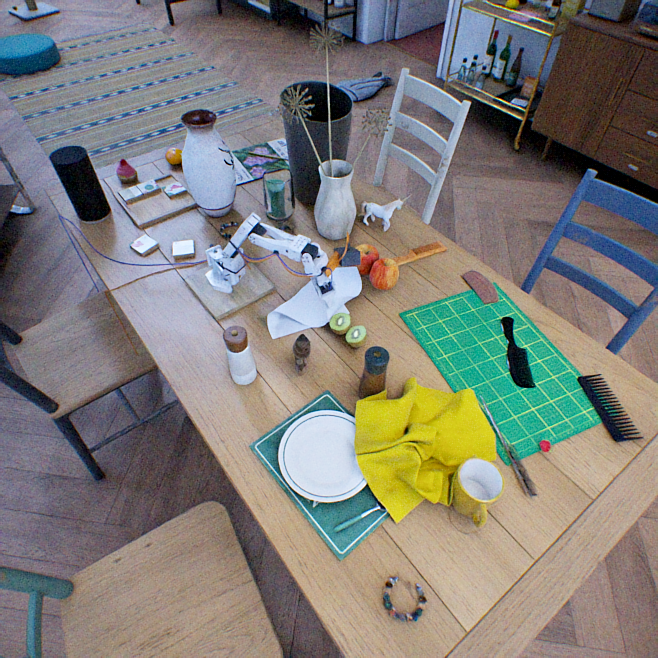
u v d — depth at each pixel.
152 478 1.686
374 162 3.068
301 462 0.926
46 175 2.947
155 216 1.434
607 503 0.889
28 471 1.700
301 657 1.347
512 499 0.893
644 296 2.291
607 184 1.300
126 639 0.992
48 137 3.243
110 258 1.329
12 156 3.091
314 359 1.104
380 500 0.873
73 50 4.259
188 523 1.146
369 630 0.755
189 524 1.144
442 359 1.102
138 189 1.516
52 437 1.788
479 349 1.121
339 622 0.762
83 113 3.474
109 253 1.342
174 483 1.675
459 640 0.747
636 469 0.933
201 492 1.654
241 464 0.935
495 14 2.856
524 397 1.036
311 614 1.416
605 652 1.359
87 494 1.647
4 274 2.365
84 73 3.935
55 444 1.769
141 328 1.162
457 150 3.172
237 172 1.608
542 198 2.817
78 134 3.272
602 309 2.233
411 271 1.301
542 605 0.779
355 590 0.792
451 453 0.947
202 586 1.057
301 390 1.048
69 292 2.286
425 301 1.227
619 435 0.971
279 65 4.079
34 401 1.276
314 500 0.884
